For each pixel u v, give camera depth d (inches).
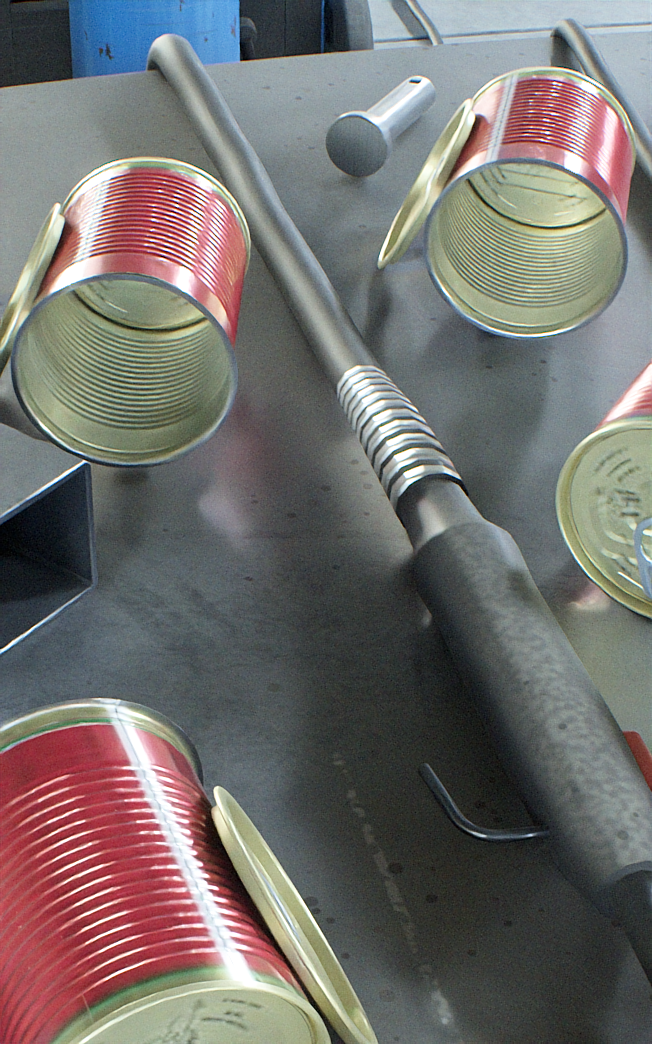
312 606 31.10
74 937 21.93
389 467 31.89
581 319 36.16
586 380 35.66
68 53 103.01
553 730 26.85
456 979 25.74
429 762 28.59
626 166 36.93
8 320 36.17
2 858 23.10
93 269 31.90
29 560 31.83
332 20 105.71
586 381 35.64
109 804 23.11
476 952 26.06
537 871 27.06
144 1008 21.07
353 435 34.42
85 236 33.08
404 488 31.38
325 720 29.25
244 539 32.34
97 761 23.62
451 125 38.22
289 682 29.85
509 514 32.76
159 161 34.71
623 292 37.93
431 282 38.17
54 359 34.62
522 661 27.82
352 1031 22.93
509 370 35.90
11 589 31.32
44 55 102.96
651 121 43.50
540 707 27.17
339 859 27.27
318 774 28.45
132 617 30.97
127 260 31.97
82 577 31.41
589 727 26.83
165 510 32.93
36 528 31.46
